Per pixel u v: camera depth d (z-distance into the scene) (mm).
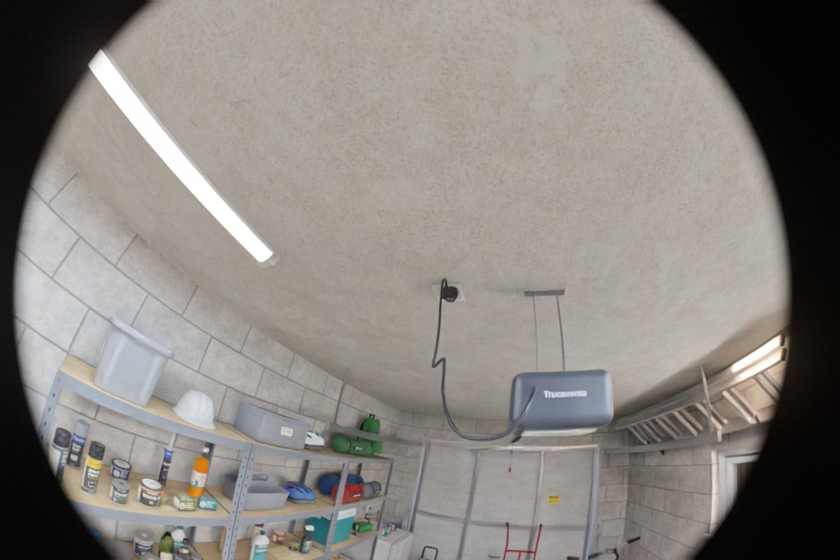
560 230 466
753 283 318
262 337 1542
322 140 402
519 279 632
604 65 188
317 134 392
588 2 126
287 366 1727
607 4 117
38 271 337
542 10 160
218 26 197
